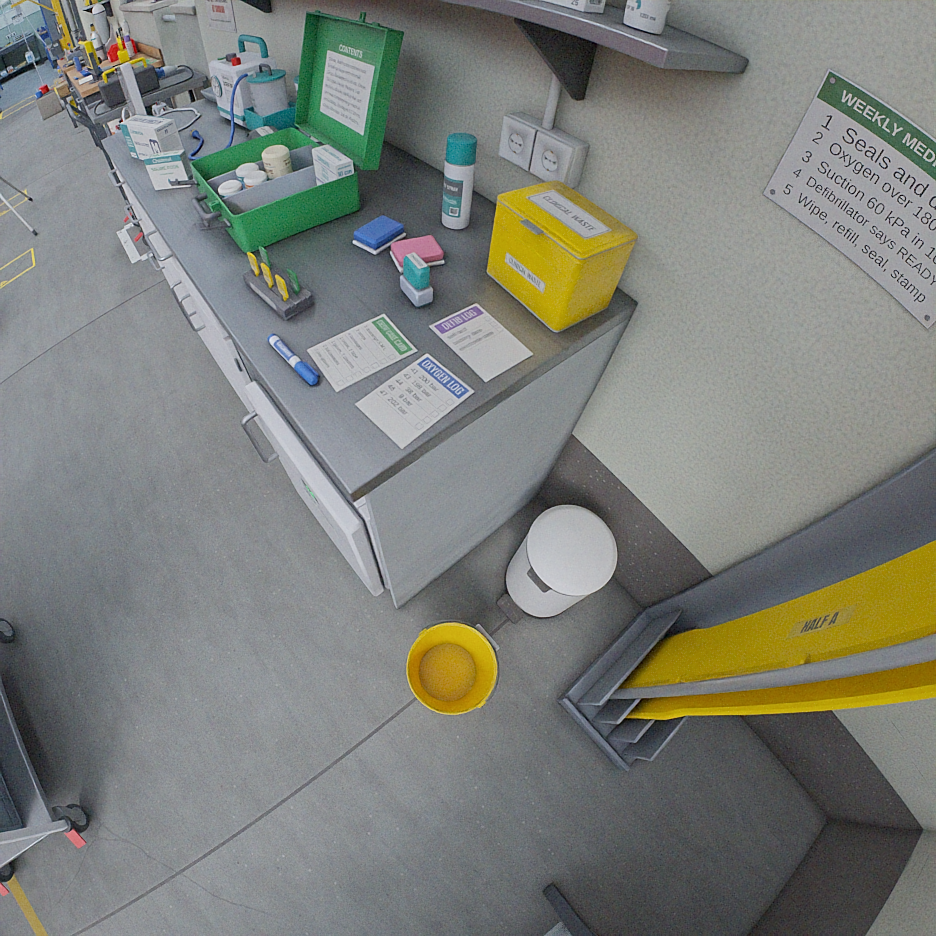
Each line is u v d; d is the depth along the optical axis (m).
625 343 0.893
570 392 0.924
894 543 0.569
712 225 0.596
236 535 1.462
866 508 0.593
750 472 0.804
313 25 0.739
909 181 0.331
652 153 0.596
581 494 1.359
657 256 0.711
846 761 0.913
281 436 0.936
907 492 0.516
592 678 1.275
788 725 1.073
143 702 1.181
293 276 0.680
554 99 0.633
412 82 0.865
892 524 0.560
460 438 0.699
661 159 0.591
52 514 1.432
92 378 1.738
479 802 1.139
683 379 0.823
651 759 1.004
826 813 1.085
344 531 0.856
